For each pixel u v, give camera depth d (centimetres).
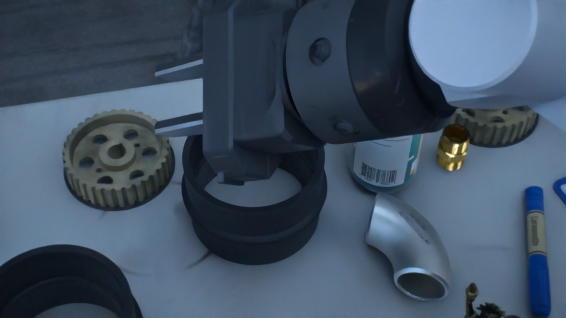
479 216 81.2
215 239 76.2
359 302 75.4
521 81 41.0
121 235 79.7
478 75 40.1
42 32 204.7
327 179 83.9
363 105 47.1
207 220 74.6
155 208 81.7
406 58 45.4
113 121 86.2
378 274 77.2
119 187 79.7
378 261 78.0
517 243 79.3
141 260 78.0
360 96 46.8
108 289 70.9
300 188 83.2
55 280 71.4
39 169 84.6
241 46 53.8
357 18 46.7
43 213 81.3
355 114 47.8
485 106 47.7
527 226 79.2
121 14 208.8
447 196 82.7
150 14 208.8
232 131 53.4
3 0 211.9
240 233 73.7
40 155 85.7
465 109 88.3
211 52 55.0
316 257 78.3
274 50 51.8
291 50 48.9
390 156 77.3
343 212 81.4
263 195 82.7
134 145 84.9
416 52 42.0
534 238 77.7
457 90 40.9
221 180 55.0
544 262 76.1
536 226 78.4
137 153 84.2
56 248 68.8
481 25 40.0
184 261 78.0
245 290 76.1
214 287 76.3
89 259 68.7
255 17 53.3
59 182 83.6
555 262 78.0
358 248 78.9
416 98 46.1
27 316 73.3
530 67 40.1
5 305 69.8
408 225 74.7
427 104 46.8
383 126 48.0
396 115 46.7
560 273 77.3
